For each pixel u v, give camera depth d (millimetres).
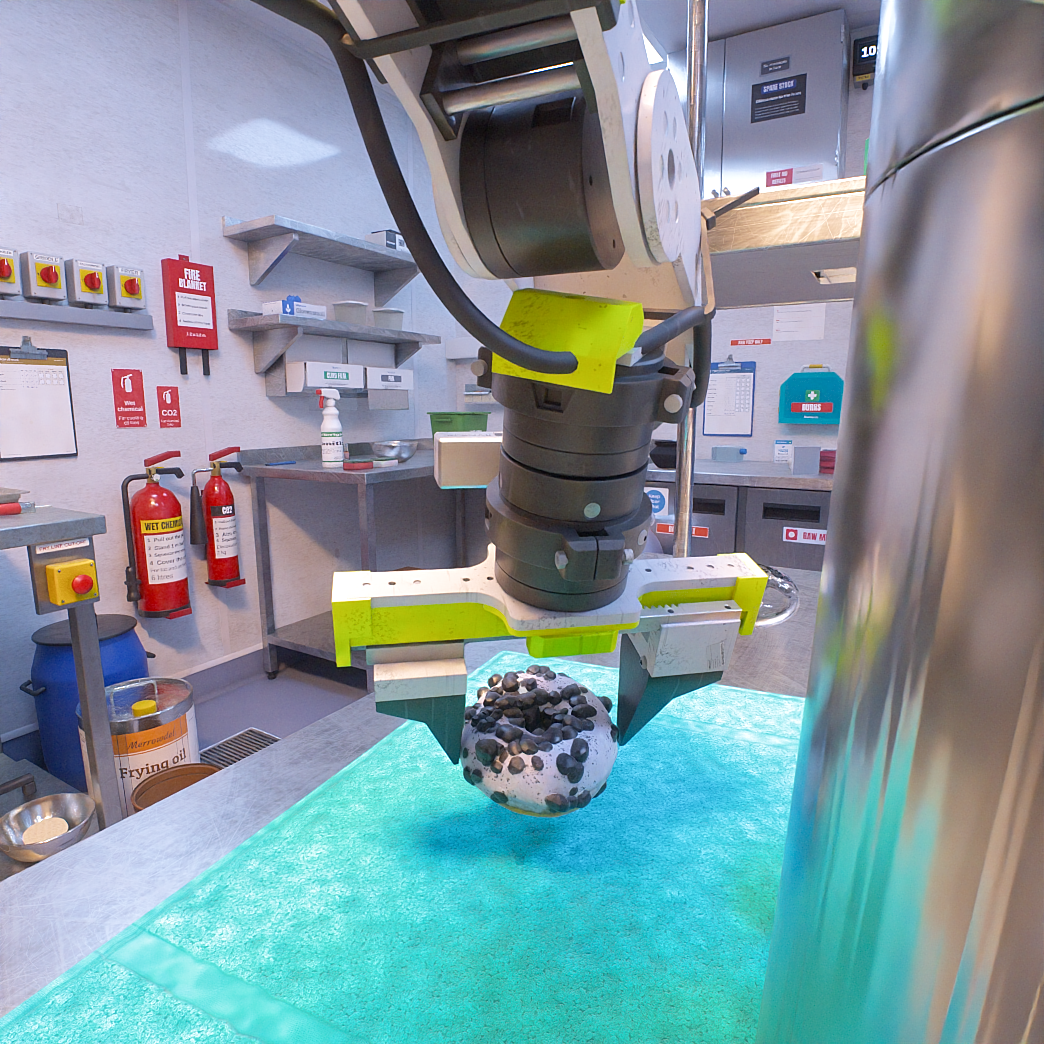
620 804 351
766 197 523
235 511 2598
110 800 1446
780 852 310
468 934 262
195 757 1812
